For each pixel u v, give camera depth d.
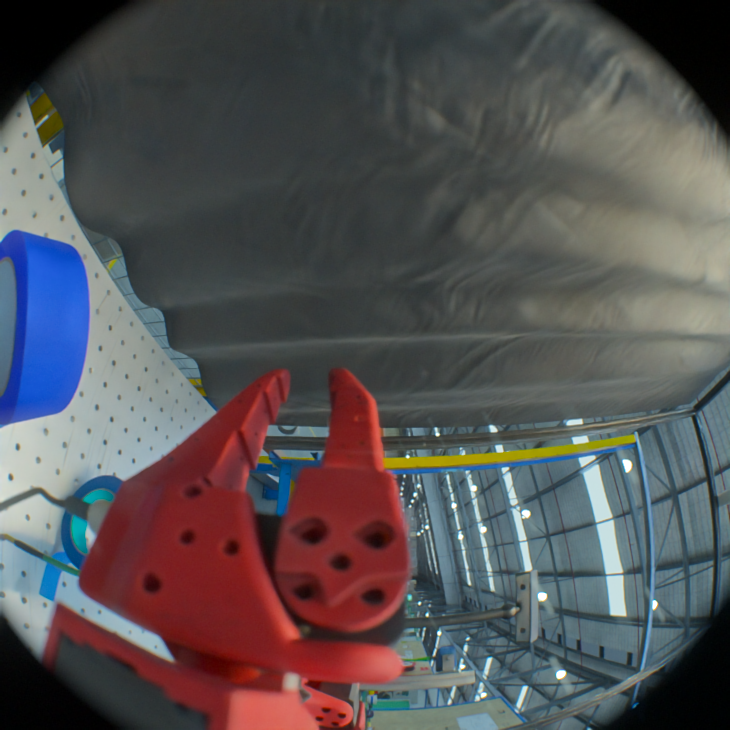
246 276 0.298
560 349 0.391
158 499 0.050
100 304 0.253
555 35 0.097
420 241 0.264
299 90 0.150
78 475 0.210
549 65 0.116
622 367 0.399
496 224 0.248
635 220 0.217
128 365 0.302
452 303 0.336
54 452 0.184
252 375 0.454
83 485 0.204
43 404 0.117
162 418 0.363
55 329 0.112
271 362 0.442
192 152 0.178
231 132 0.170
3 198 0.101
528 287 0.312
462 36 0.116
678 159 0.129
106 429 0.260
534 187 0.218
